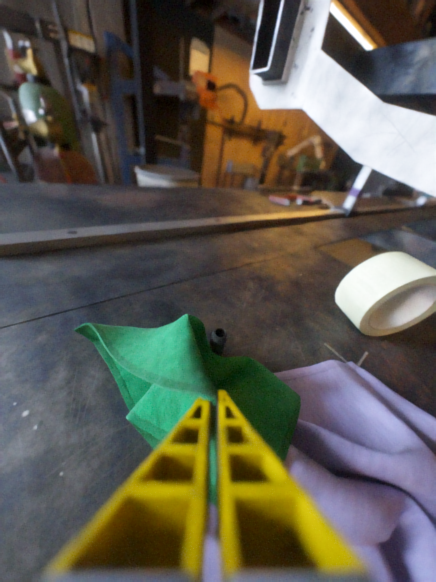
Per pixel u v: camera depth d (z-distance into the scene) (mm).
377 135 254
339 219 759
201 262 333
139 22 1465
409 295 245
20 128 578
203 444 64
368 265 225
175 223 410
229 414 88
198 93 2499
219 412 82
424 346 249
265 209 702
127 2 2230
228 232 465
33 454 118
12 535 93
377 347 235
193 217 513
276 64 311
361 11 1896
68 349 175
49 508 102
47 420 132
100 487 111
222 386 155
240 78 3354
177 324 147
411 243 797
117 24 2205
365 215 912
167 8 2428
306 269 372
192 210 560
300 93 321
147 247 346
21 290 221
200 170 3926
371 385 185
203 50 2860
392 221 900
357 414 152
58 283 240
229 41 2970
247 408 128
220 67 3103
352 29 2089
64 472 114
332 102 287
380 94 367
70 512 102
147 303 236
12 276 237
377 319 256
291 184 5710
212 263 336
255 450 62
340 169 6036
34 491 106
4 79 2078
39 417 132
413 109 619
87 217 411
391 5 2034
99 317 208
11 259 263
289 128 4526
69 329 191
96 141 2453
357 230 667
